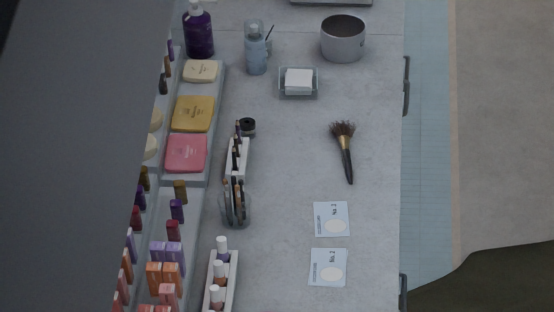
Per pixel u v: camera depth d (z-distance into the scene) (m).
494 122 3.939
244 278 2.420
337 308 2.375
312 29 2.907
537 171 3.802
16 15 0.343
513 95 4.022
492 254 3.568
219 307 2.327
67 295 0.417
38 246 0.377
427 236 3.626
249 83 2.783
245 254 2.459
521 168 3.809
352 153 2.645
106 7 0.458
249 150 2.637
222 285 2.372
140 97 0.535
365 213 2.534
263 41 2.726
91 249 0.451
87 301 0.448
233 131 2.684
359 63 2.831
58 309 0.406
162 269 2.274
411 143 3.874
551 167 3.813
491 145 3.872
